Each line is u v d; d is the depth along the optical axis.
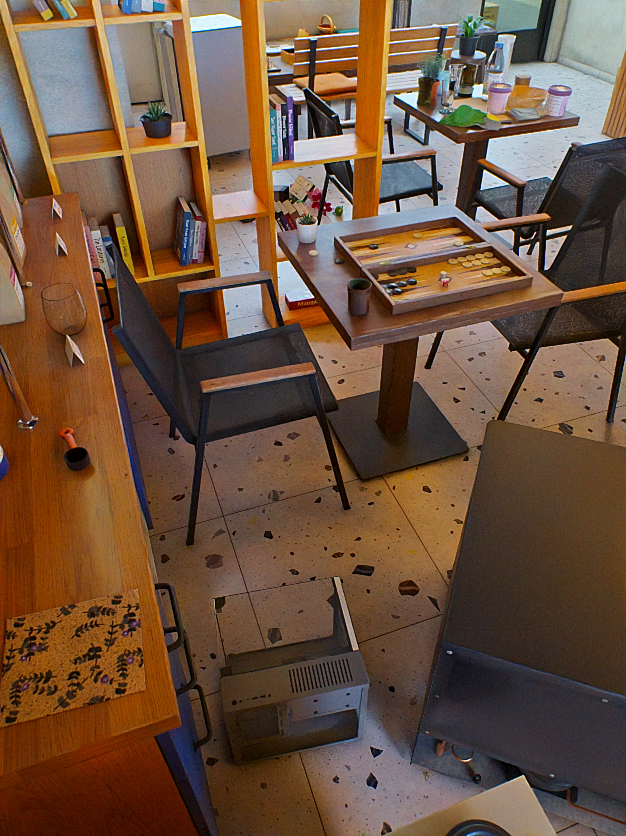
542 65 6.679
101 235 2.467
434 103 3.225
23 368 1.337
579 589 1.219
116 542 0.996
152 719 0.792
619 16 5.885
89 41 2.229
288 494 2.252
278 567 2.022
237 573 2.007
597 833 1.468
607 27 6.042
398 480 2.297
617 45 5.982
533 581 1.233
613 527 1.329
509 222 2.397
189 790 0.973
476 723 1.303
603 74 6.209
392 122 5.326
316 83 4.469
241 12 2.279
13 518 1.034
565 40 6.580
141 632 0.880
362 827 1.481
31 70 2.226
